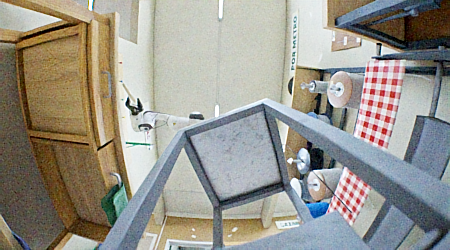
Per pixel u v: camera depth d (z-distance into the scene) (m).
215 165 0.674
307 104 1.541
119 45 1.441
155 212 2.760
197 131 0.601
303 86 1.261
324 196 0.962
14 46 0.456
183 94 2.539
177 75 2.462
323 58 1.409
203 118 1.159
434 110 0.335
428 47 0.416
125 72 1.627
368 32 0.533
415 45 0.481
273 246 0.159
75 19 0.385
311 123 0.281
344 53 1.107
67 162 0.724
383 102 0.476
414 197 0.079
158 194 0.286
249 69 2.439
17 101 0.518
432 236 0.052
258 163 0.673
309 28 1.610
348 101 0.807
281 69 2.433
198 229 2.838
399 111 0.650
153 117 1.240
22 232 0.455
